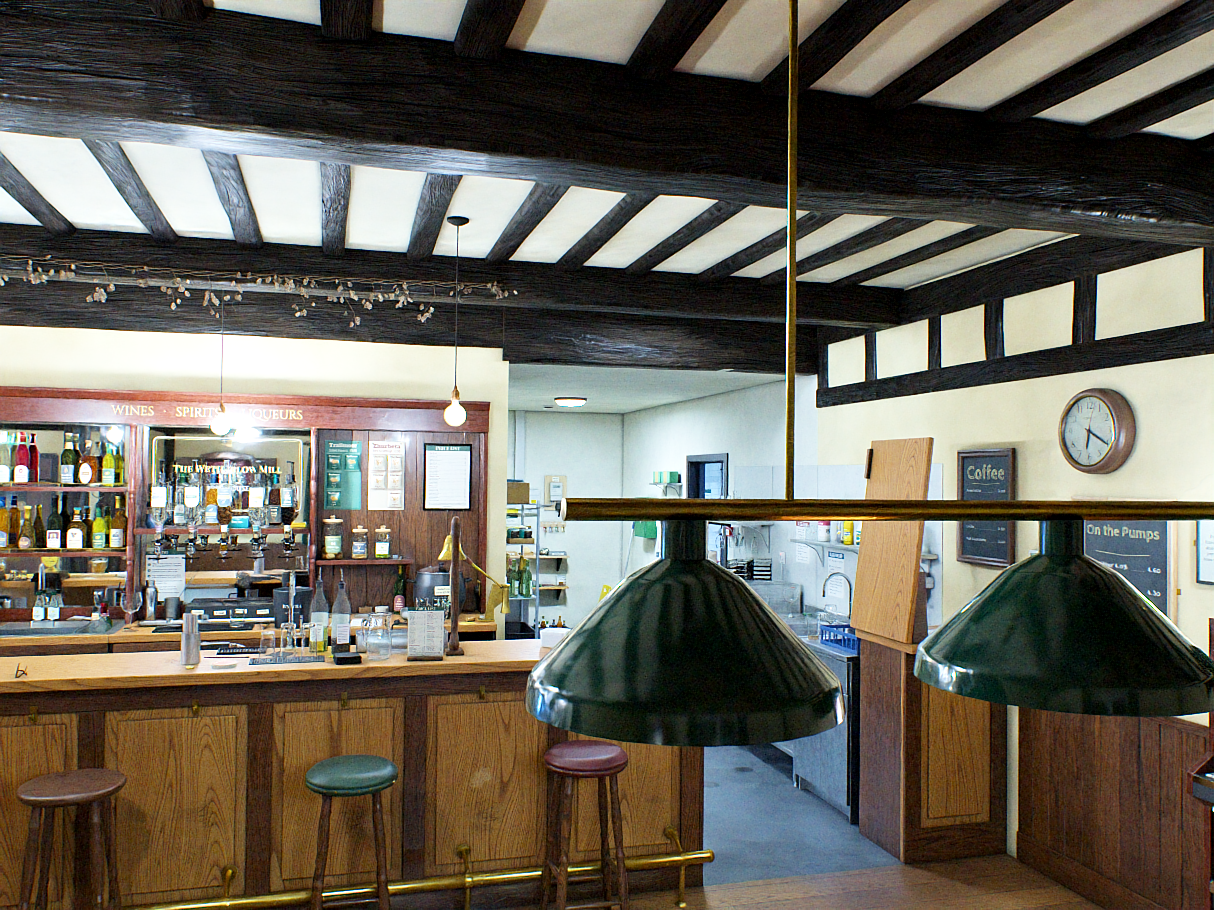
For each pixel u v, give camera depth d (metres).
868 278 5.335
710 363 6.540
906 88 2.731
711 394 8.618
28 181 3.829
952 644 1.098
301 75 2.443
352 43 2.479
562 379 7.440
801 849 4.827
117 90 2.318
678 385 7.813
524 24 2.450
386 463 5.959
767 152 2.786
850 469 6.326
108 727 3.753
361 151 2.597
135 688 3.764
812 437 6.846
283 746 3.924
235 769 3.864
